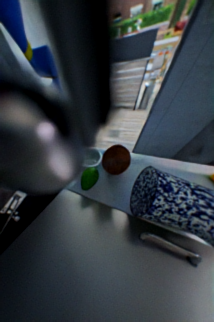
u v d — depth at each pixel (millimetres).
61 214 275
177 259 194
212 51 557
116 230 241
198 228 160
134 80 1943
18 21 256
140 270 178
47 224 248
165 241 193
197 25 514
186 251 180
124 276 170
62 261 185
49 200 376
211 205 160
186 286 162
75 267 178
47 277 166
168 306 144
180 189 173
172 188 174
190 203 164
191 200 165
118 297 150
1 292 150
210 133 784
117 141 1860
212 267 185
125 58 1744
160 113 909
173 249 209
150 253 201
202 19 494
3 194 206
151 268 181
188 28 528
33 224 246
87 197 339
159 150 1251
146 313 138
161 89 769
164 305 145
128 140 1818
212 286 163
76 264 182
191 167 327
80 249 203
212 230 153
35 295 148
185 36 550
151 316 136
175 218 172
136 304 145
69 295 150
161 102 839
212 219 157
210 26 503
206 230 155
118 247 209
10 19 245
